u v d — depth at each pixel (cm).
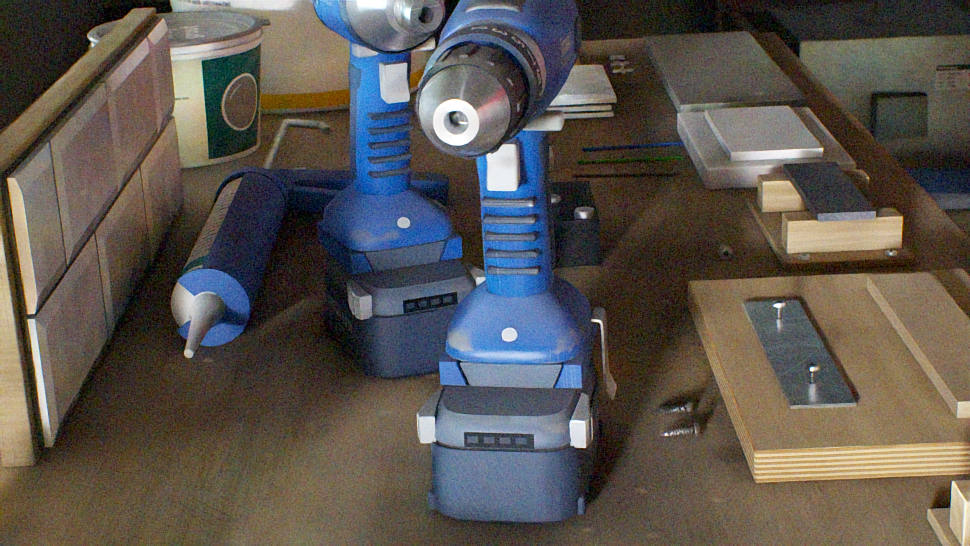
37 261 88.3
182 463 89.3
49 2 548.5
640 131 152.4
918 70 383.7
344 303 101.5
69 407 93.9
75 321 95.9
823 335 97.9
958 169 367.7
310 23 161.3
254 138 150.9
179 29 151.2
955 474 84.1
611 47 189.1
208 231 112.6
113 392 99.1
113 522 83.2
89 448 91.7
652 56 179.2
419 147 150.5
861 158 140.5
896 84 384.7
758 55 175.7
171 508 84.3
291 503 84.2
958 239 119.1
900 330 97.2
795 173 124.1
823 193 119.0
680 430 89.6
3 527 83.2
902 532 78.6
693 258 117.7
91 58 111.5
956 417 86.3
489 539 79.7
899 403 88.3
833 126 151.0
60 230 93.3
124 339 107.4
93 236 102.2
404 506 83.4
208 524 82.5
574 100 157.6
